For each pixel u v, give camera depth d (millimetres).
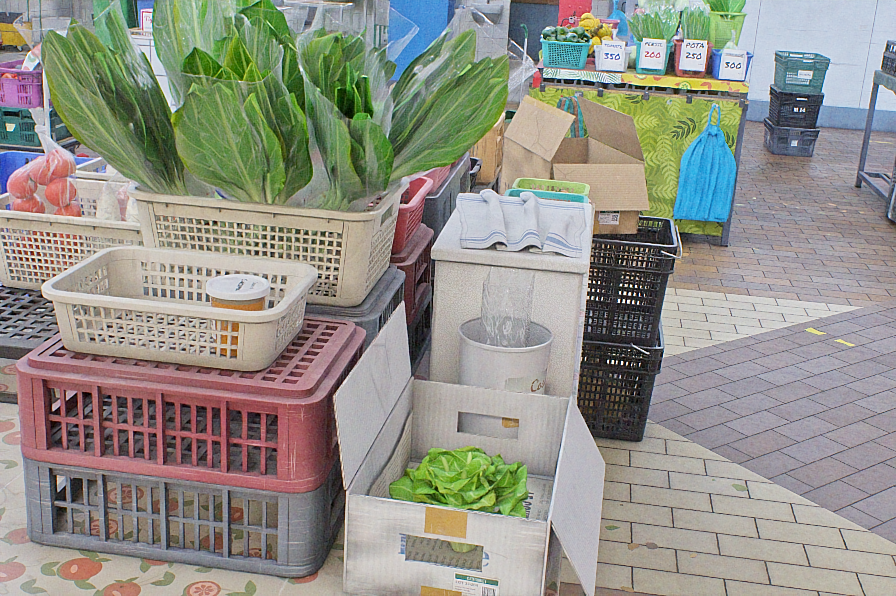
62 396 1269
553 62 6194
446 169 2306
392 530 1232
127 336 1274
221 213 1543
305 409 1224
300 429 1230
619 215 3553
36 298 1910
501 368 1603
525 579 1220
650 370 3612
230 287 1291
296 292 1312
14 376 1812
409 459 1578
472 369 1626
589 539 1308
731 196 6057
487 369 1609
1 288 1950
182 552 1302
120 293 1455
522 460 1570
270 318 1238
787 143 9459
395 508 1223
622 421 3853
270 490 1256
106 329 1276
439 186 2260
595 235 3877
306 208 1512
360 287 1572
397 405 1464
